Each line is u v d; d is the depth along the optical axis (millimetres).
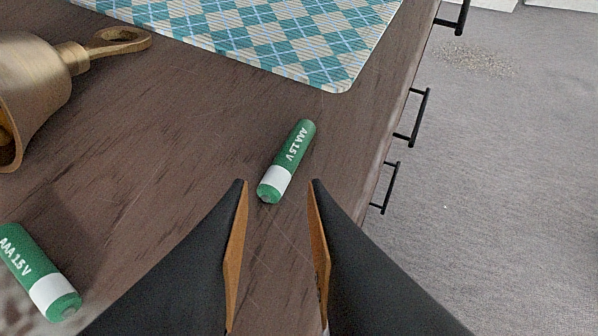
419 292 68
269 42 212
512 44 1696
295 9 235
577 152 1303
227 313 84
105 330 57
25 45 145
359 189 156
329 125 178
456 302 970
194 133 172
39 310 122
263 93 190
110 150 164
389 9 238
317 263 96
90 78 193
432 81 1517
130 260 134
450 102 1443
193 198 150
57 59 155
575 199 1180
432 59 1608
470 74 1553
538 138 1339
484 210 1145
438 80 1523
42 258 124
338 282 74
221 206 103
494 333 925
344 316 66
